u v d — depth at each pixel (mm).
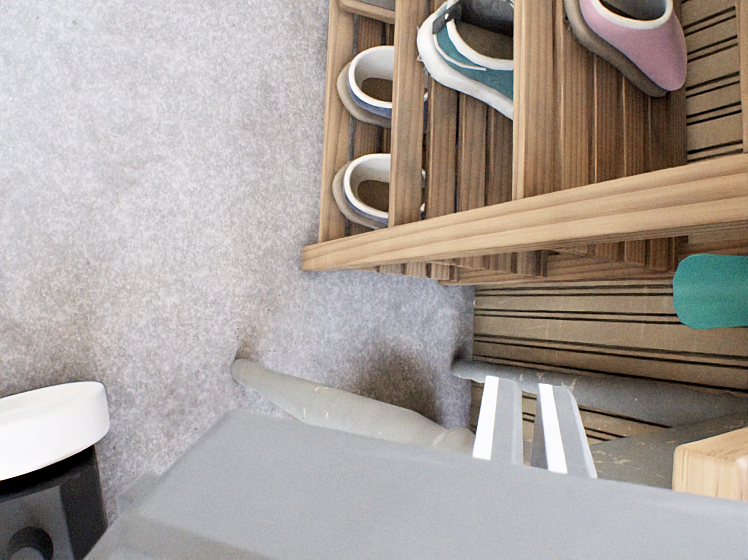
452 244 514
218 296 786
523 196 441
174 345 748
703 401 599
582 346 838
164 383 739
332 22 825
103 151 697
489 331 1036
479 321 1064
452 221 516
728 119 641
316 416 492
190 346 761
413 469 59
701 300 388
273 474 58
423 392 1002
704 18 672
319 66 888
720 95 651
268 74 836
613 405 708
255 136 822
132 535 51
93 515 522
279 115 846
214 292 782
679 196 312
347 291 912
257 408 817
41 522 473
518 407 107
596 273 702
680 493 54
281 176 846
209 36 782
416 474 58
